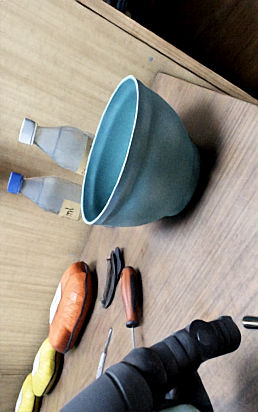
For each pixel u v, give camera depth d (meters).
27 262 0.648
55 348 0.509
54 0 0.423
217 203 0.259
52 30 0.441
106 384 0.097
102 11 0.441
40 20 0.431
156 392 0.103
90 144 0.389
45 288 0.701
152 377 0.105
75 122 0.519
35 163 0.539
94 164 0.369
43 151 0.531
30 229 0.607
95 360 0.425
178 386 0.121
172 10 2.603
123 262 0.424
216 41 1.705
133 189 0.237
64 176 0.566
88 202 0.341
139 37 0.472
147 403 0.096
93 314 0.485
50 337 0.515
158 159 0.237
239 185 0.238
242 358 0.193
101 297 0.436
